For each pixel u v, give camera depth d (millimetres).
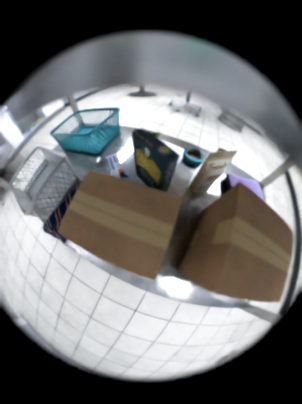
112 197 232
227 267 126
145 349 297
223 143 876
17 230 546
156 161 240
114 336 339
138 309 425
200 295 264
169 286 282
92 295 444
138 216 218
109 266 304
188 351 265
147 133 238
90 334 326
